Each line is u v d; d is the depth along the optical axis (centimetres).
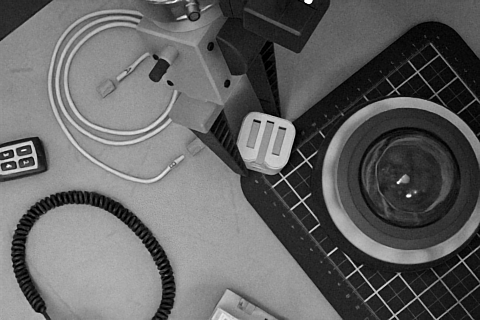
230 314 75.2
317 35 82.2
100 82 81.7
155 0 60.0
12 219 80.4
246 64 64.7
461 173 73.5
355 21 82.3
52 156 81.0
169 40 63.7
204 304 79.9
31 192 80.7
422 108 74.2
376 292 79.7
